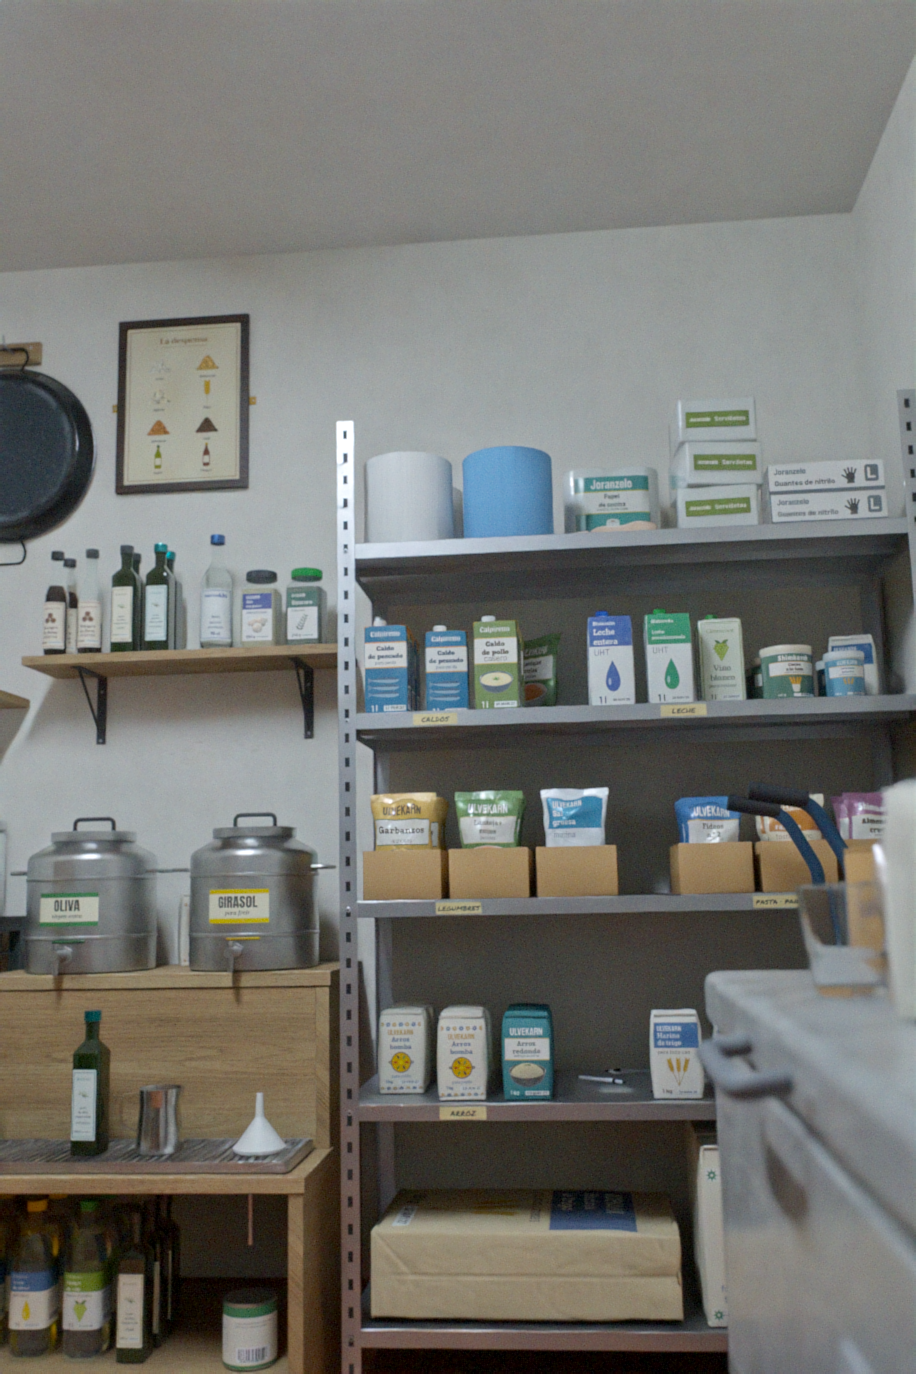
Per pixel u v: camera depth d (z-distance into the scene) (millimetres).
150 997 2567
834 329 3026
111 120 2640
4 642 3105
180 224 3055
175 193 2920
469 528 2638
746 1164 1117
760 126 2711
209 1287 2768
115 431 3167
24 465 3107
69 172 2826
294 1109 2503
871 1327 629
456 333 3120
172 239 3124
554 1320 2339
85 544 3126
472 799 2550
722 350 3045
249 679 3028
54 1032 2575
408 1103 2402
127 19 2338
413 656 2673
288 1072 2516
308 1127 2495
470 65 2490
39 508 3090
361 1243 2781
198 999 2557
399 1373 2484
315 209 3001
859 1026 845
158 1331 2404
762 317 3048
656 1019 2410
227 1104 2517
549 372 3079
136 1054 2551
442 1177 2798
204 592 2892
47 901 2629
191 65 2471
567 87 2565
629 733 2913
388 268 3166
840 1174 709
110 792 3016
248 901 2582
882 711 2623
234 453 3116
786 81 2561
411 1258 2378
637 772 2901
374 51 2442
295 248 3181
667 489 3002
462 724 2506
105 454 3159
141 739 3030
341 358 3139
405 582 2914
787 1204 888
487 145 2759
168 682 3046
